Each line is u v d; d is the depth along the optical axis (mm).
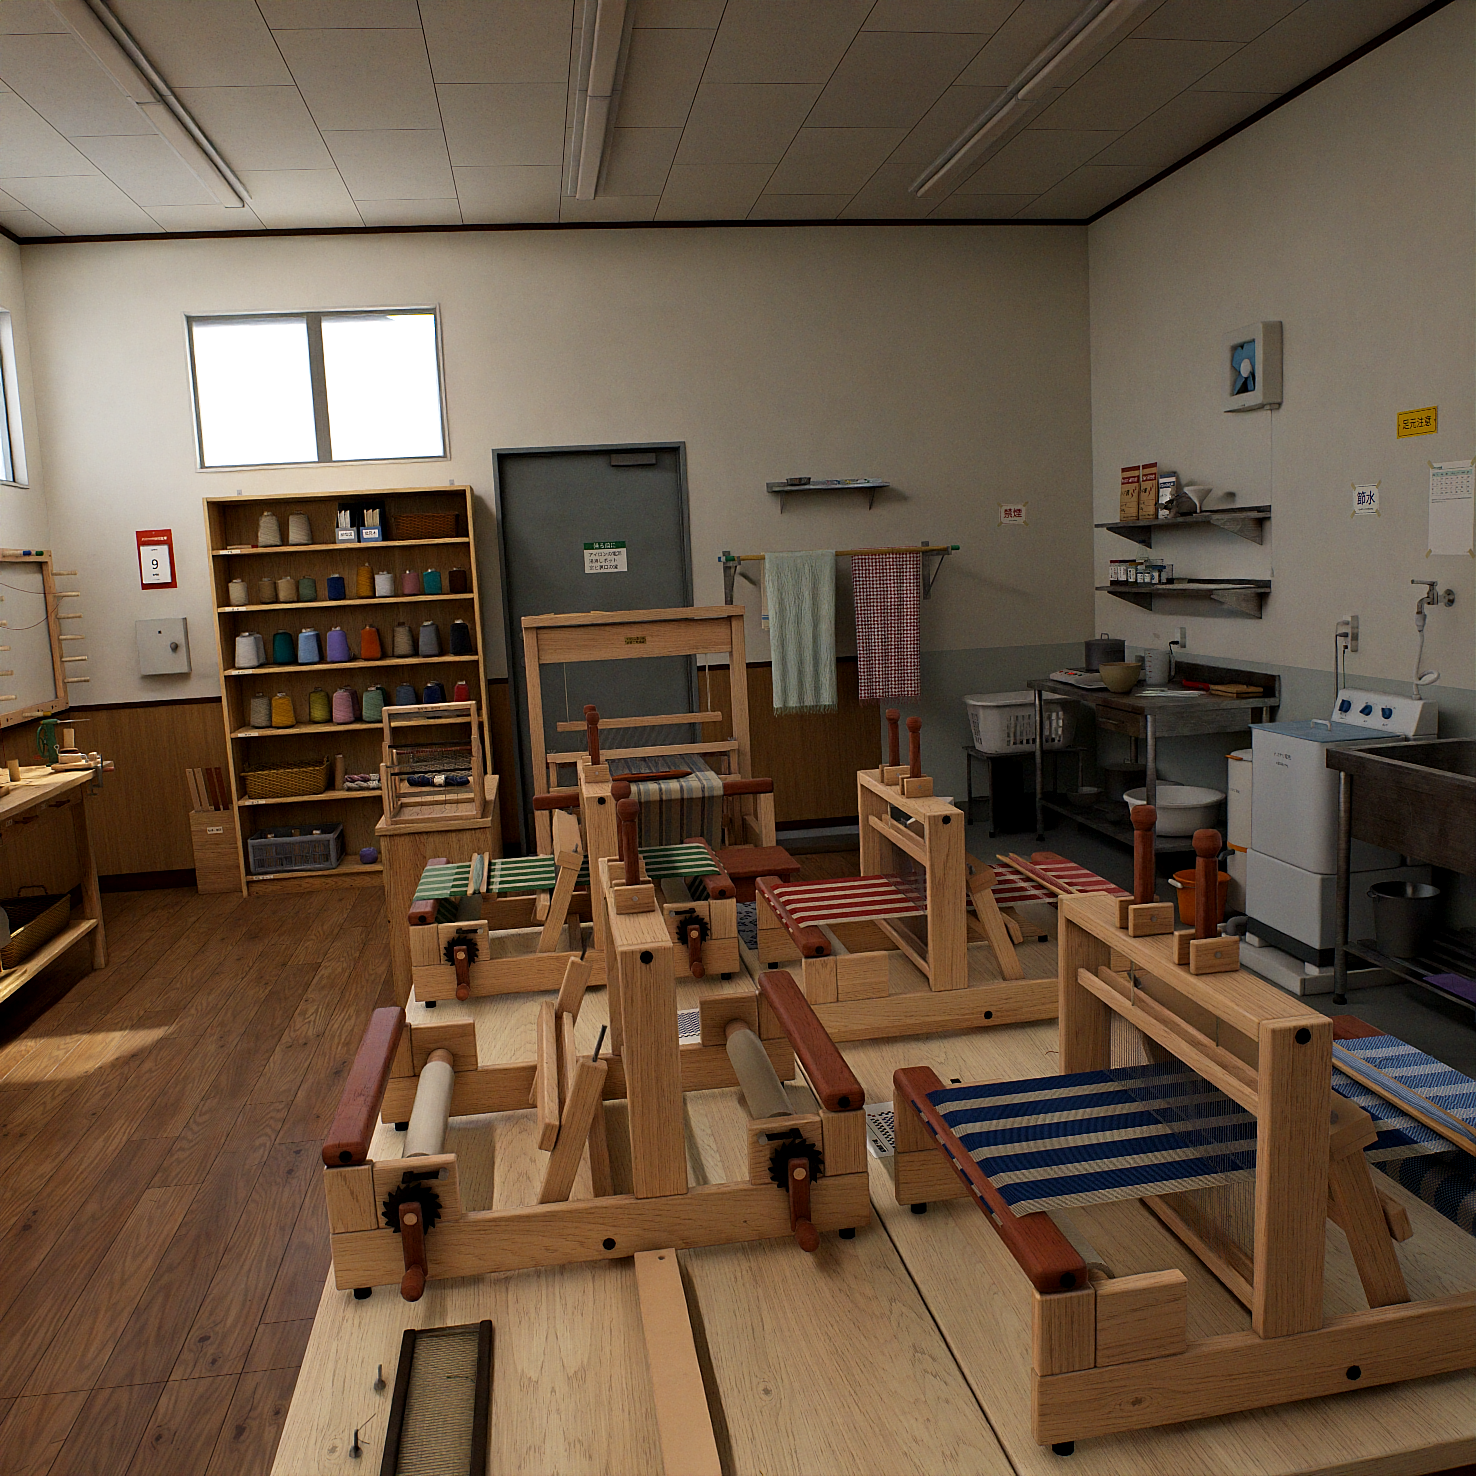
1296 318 4767
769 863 3822
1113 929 1253
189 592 6032
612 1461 1024
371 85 4210
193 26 3658
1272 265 4892
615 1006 1692
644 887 1398
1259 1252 1012
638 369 6218
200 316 5922
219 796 6178
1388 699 4160
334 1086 3652
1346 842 3803
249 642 5823
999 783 6468
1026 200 6056
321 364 6035
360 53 3941
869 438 6438
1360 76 4270
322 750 6200
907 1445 1025
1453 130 3859
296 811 6220
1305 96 4585
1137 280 5990
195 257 5838
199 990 4584
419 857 3993
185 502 5975
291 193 5340
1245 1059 1168
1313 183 4588
